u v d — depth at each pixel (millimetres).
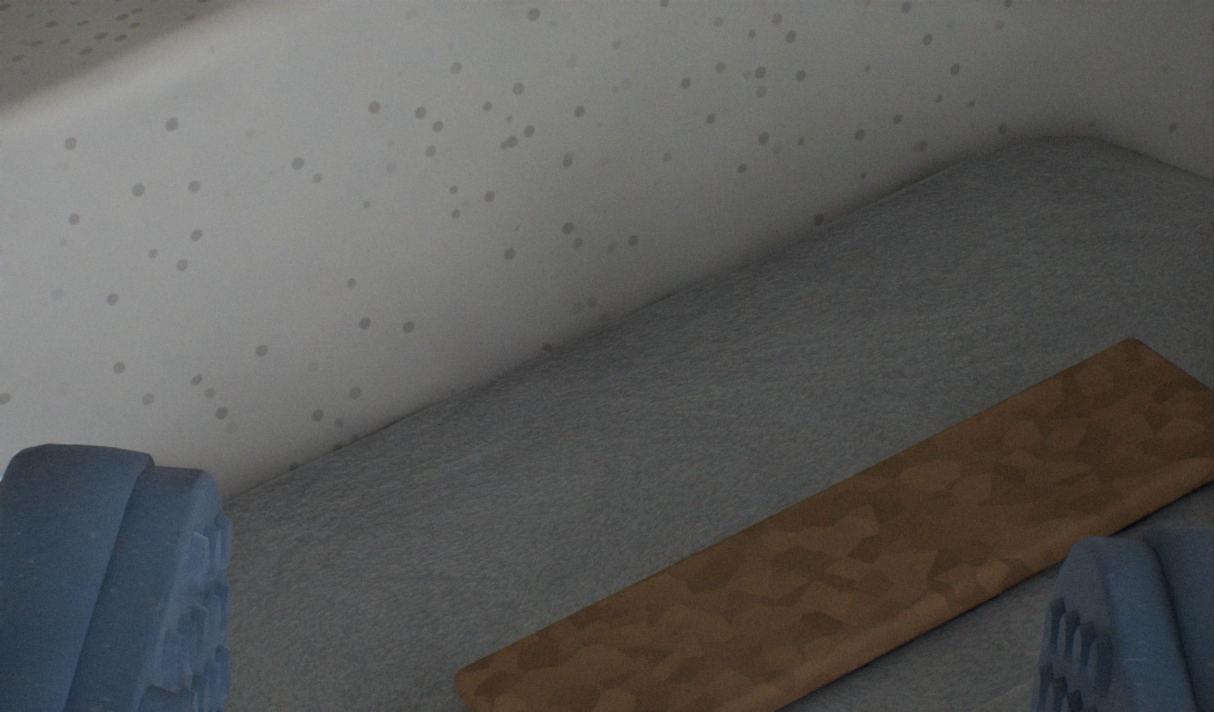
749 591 241
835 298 291
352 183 283
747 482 265
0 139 264
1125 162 306
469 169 289
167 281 278
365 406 294
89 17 278
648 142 298
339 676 253
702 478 267
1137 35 323
